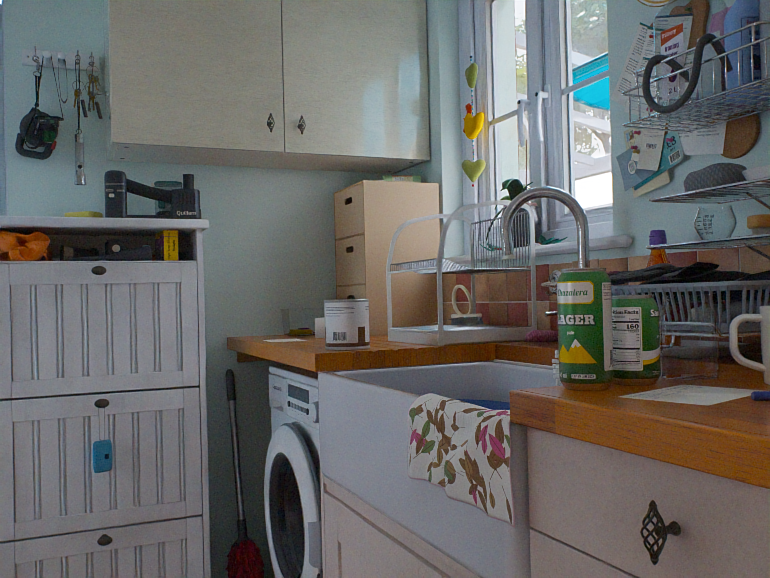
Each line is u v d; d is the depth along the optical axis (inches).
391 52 98.16
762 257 52.82
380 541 54.88
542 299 77.16
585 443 33.00
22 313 79.35
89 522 81.42
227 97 89.48
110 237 92.25
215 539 99.31
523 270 76.71
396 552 52.25
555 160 81.24
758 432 24.38
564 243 72.26
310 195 105.48
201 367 86.49
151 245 94.16
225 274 100.52
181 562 85.40
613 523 31.41
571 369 35.83
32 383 79.46
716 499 26.41
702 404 30.56
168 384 85.00
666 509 28.62
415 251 95.97
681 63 51.05
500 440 38.03
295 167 103.22
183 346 85.73
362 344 69.08
